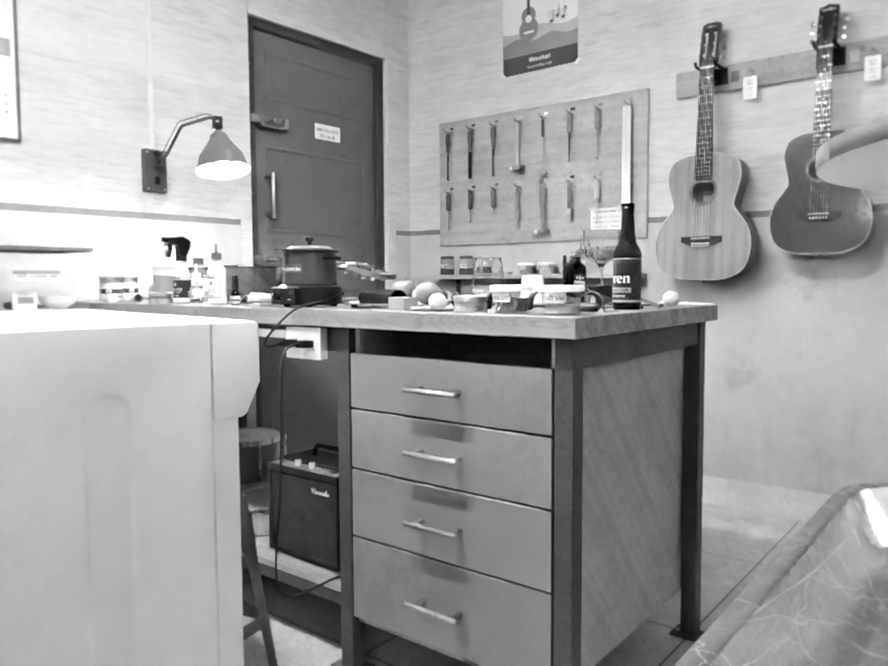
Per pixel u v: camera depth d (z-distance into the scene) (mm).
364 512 1701
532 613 1429
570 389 1350
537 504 1408
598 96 3231
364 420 1684
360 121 3719
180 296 2185
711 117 2821
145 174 2755
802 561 214
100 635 879
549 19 3376
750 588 192
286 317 1737
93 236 2639
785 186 2796
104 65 2648
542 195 3385
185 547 947
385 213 3841
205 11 2957
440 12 3761
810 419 2786
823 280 2733
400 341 1817
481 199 3646
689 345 1810
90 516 865
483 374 1470
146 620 915
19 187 2442
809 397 2784
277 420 3379
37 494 820
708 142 2827
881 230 2609
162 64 2822
